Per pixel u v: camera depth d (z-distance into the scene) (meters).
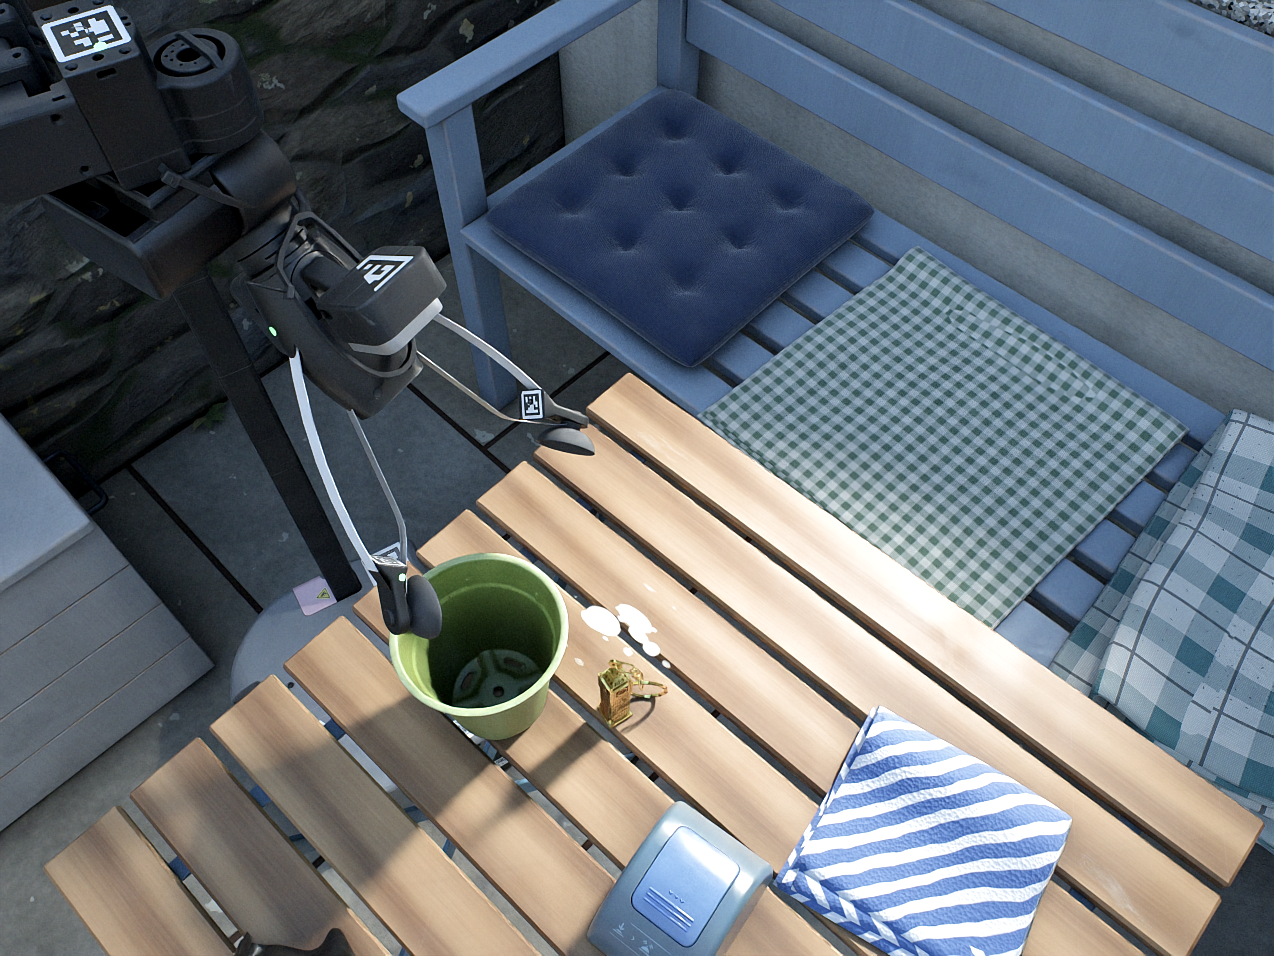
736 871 0.657
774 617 0.817
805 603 0.823
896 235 1.476
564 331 1.967
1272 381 1.326
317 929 0.695
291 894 0.708
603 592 0.830
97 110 0.444
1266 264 1.239
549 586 0.708
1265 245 1.154
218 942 0.692
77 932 1.393
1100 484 1.235
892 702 0.777
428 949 0.688
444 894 0.706
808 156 1.672
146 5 1.371
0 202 0.451
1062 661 1.112
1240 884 1.412
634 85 1.880
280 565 1.695
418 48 1.733
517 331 1.969
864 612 0.818
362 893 0.707
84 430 1.703
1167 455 1.264
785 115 1.653
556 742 0.763
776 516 0.868
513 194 1.464
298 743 0.765
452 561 0.721
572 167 1.480
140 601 1.370
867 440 1.274
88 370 1.640
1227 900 1.401
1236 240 1.174
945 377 1.326
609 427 0.923
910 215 1.592
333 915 0.700
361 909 1.404
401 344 0.525
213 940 0.692
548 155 2.137
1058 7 1.157
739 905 0.644
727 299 1.343
